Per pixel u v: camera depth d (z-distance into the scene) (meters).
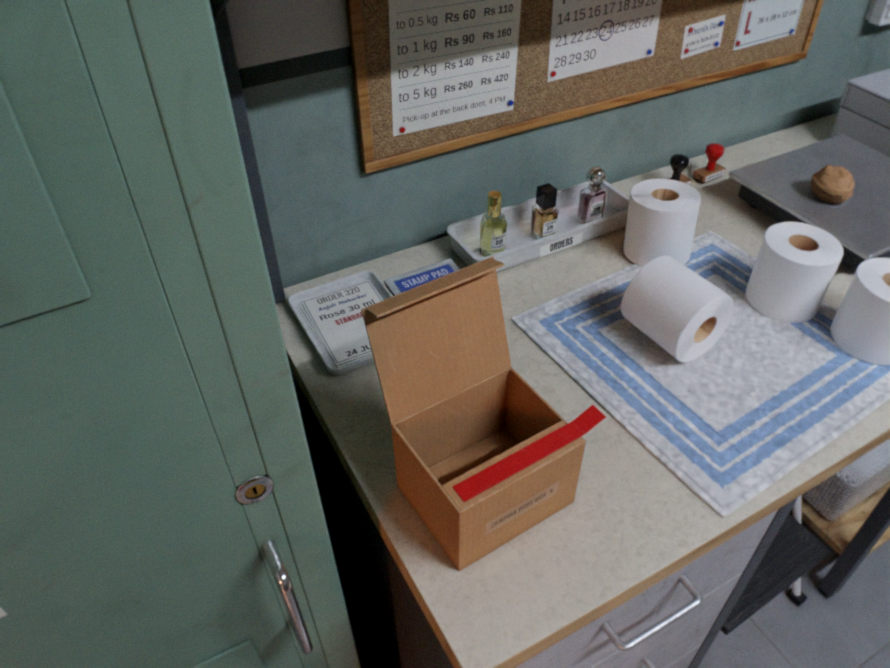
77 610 0.533
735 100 1.303
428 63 0.931
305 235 1.012
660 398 0.856
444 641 0.649
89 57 0.315
